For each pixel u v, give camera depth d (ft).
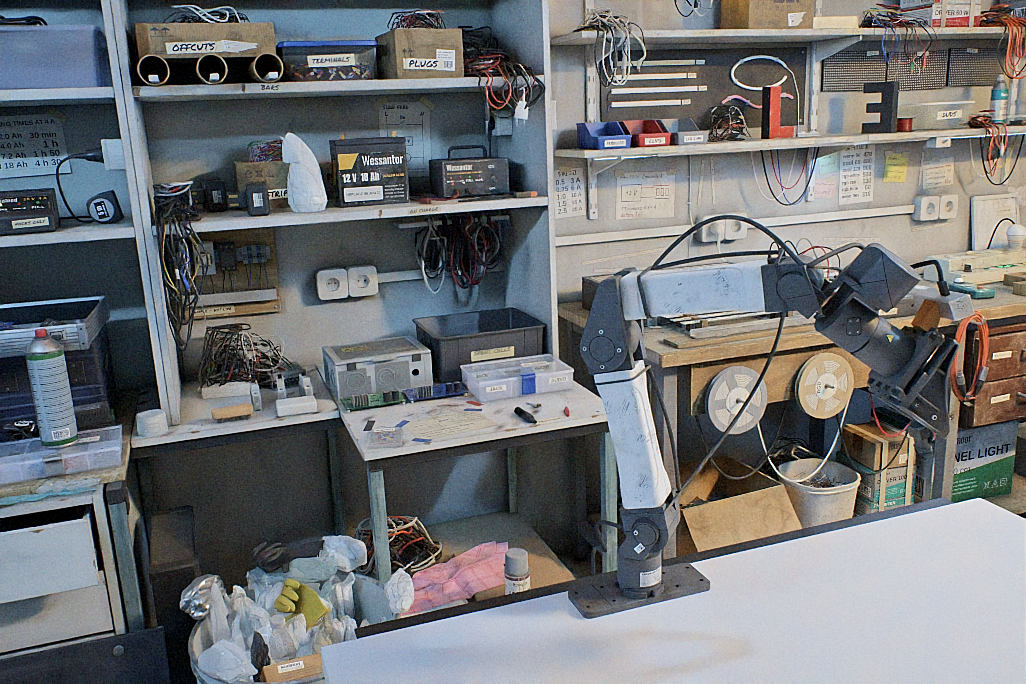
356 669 3.672
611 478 6.930
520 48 7.712
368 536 8.351
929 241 10.722
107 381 7.102
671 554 7.763
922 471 9.432
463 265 8.597
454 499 9.317
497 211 8.778
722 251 9.762
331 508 8.874
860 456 8.959
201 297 7.863
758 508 8.264
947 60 10.223
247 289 8.071
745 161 9.610
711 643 3.747
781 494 8.408
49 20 7.123
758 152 9.640
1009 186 10.960
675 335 7.691
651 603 4.060
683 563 4.350
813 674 3.514
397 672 3.641
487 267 8.471
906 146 10.294
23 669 5.826
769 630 3.822
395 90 7.231
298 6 7.728
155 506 8.181
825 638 3.748
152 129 7.551
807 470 9.336
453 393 7.310
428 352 7.545
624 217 9.261
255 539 8.677
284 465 8.612
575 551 9.762
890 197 10.378
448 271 8.361
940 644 3.673
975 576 4.184
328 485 8.810
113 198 6.759
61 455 5.923
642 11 8.831
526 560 7.135
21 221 6.283
